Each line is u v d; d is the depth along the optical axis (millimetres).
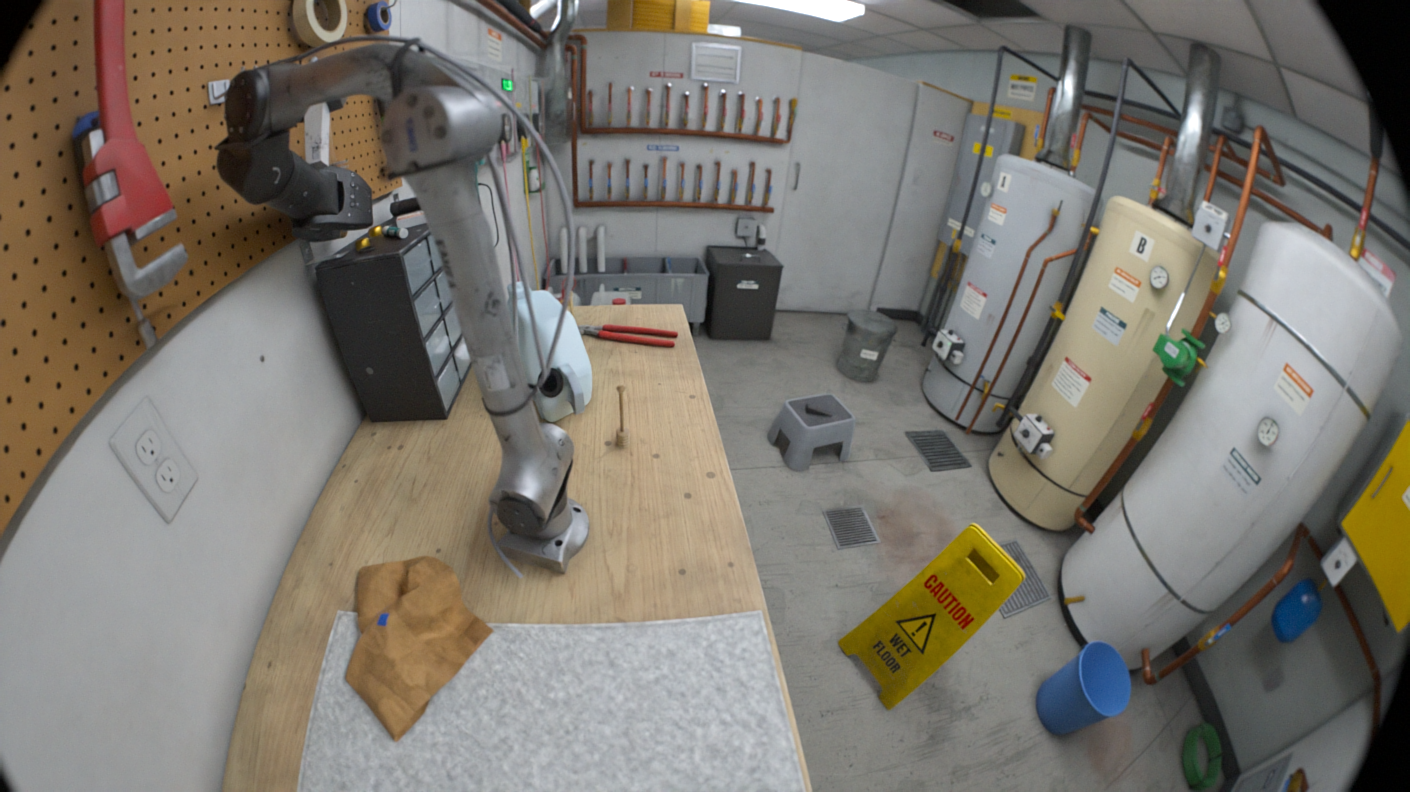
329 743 270
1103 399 1201
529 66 1668
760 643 422
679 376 811
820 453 1997
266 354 409
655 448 655
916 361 2793
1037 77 1521
